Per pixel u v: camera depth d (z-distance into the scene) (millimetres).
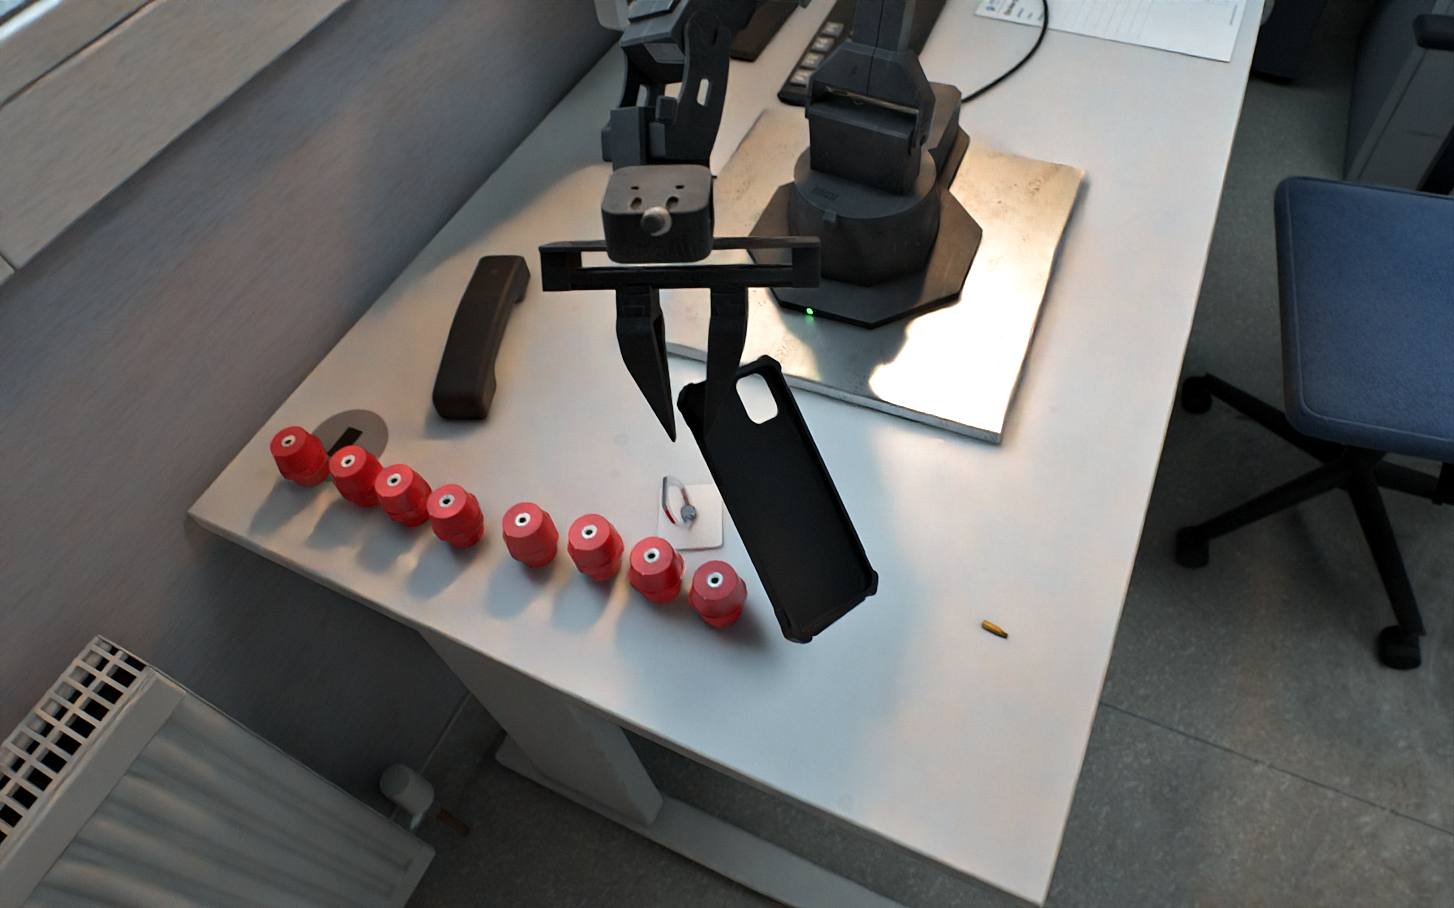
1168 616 1392
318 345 855
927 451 725
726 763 596
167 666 801
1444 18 1122
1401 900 1137
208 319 736
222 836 786
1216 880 1172
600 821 1286
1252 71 2183
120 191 636
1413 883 1147
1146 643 1370
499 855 1269
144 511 734
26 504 641
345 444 776
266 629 901
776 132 961
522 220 933
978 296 799
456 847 1280
